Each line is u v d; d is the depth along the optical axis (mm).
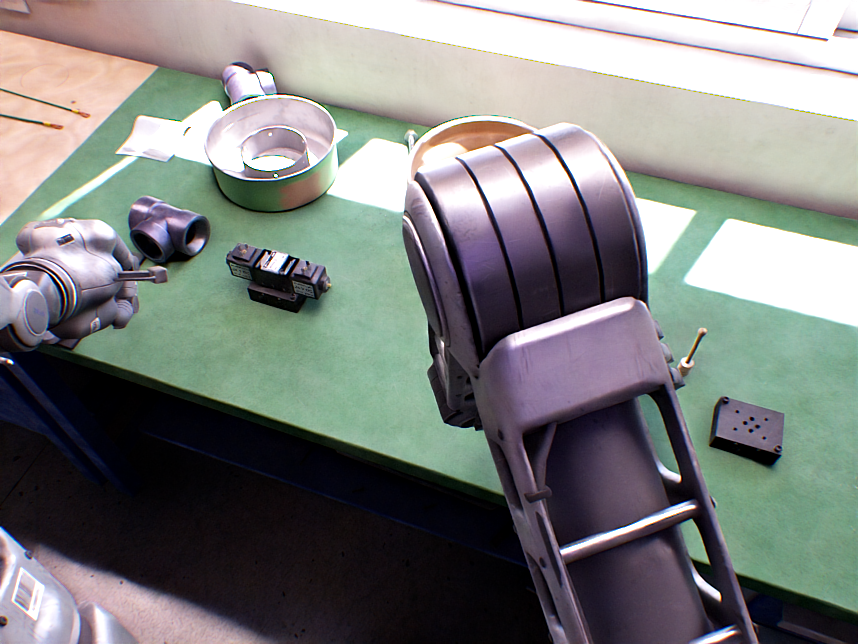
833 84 1251
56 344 1171
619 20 1334
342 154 1450
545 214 323
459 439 1061
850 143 1229
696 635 356
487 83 1387
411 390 1113
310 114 1434
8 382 1503
